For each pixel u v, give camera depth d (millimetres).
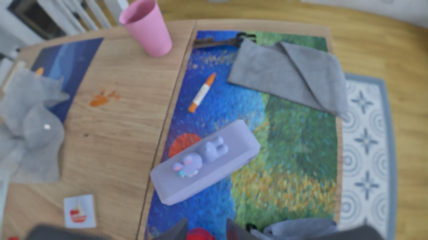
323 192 213
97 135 308
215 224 224
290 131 249
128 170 273
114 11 517
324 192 213
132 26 257
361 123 912
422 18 965
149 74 334
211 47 330
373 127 889
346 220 759
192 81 309
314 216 205
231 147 178
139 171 269
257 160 244
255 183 234
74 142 313
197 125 277
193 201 240
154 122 295
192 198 241
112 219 249
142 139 288
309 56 279
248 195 230
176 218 235
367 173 815
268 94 275
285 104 265
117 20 554
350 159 861
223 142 182
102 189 269
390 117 884
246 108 273
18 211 283
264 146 249
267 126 258
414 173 744
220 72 306
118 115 314
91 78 366
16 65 507
